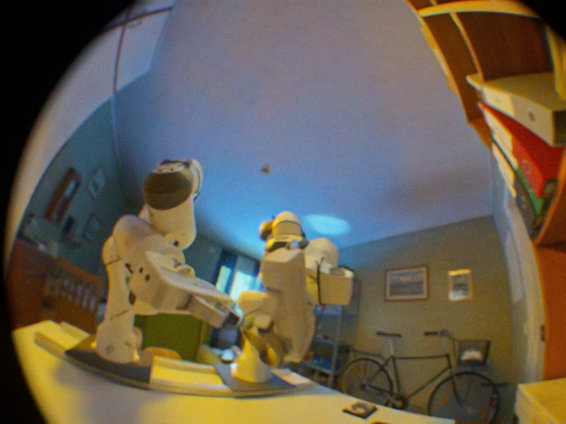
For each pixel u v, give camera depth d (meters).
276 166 1.723
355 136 1.297
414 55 0.574
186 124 1.136
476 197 1.563
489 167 1.149
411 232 2.446
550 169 0.137
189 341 1.286
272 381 0.663
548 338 0.201
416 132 1.131
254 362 0.641
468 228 1.867
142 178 1.795
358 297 2.642
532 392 0.144
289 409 0.494
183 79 0.695
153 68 0.469
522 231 0.890
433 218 2.111
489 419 0.720
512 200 0.925
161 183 0.197
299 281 0.258
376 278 2.594
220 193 2.215
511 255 1.156
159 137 1.198
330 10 0.375
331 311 2.408
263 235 0.731
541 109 0.077
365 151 1.427
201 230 3.465
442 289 1.891
